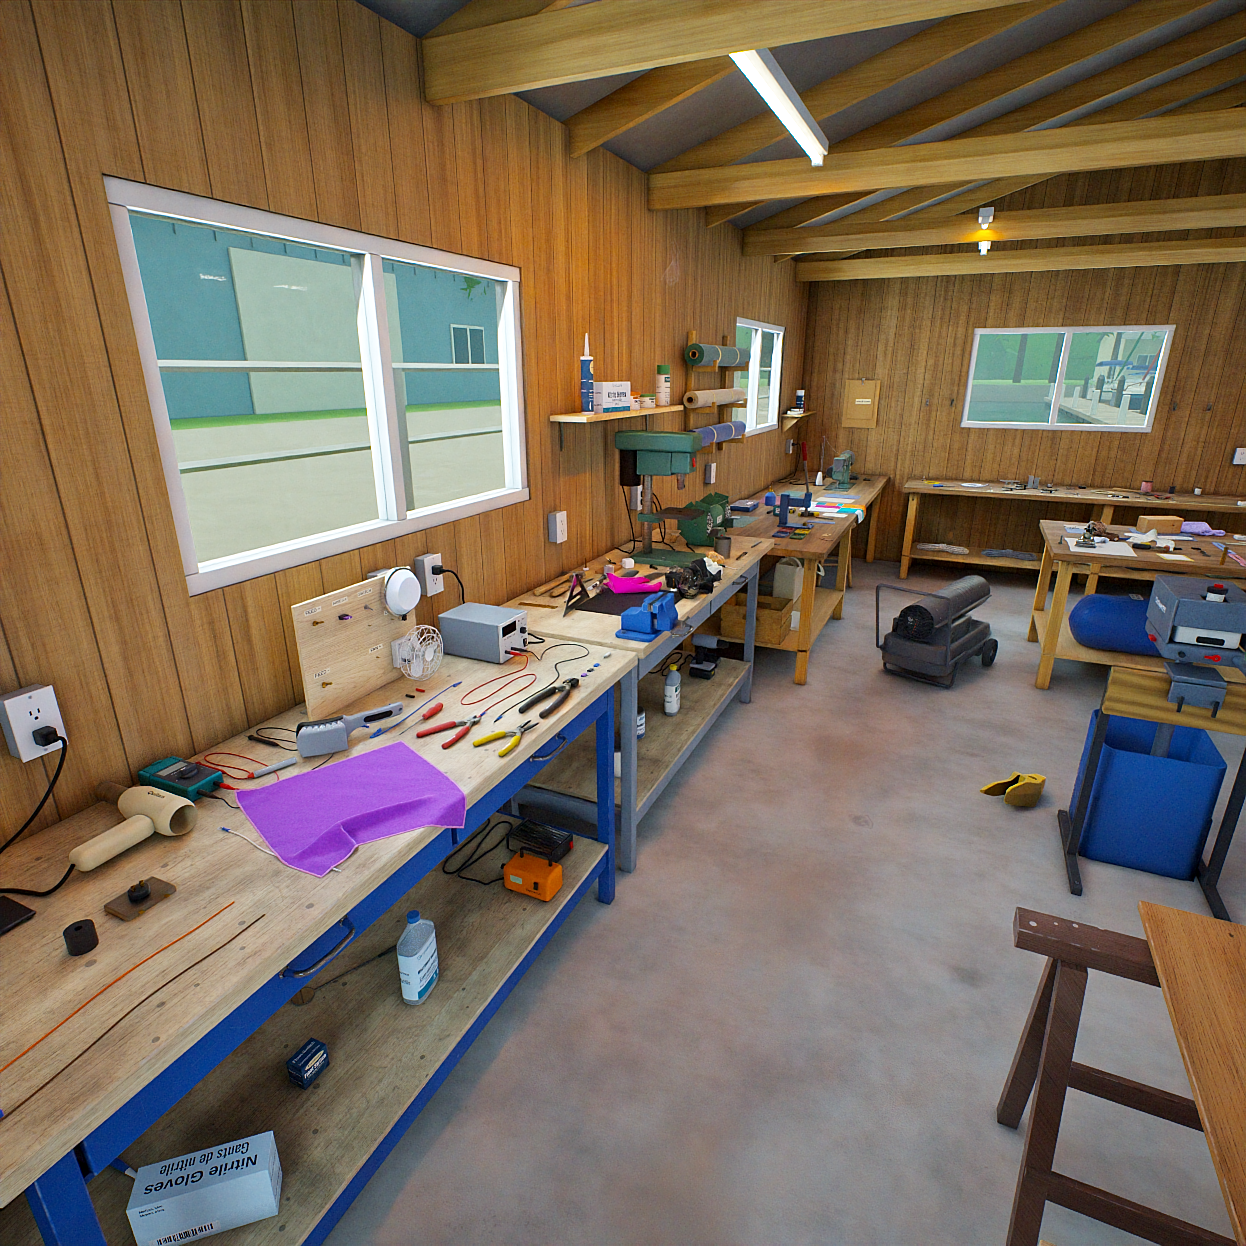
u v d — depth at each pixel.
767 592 5.175
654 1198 1.595
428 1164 1.663
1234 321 5.380
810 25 1.577
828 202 4.414
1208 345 5.482
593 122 2.609
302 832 1.355
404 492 2.153
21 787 1.325
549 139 2.549
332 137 1.736
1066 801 3.066
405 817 1.401
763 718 3.795
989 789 2.995
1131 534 4.282
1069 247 5.195
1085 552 3.879
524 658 2.178
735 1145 1.704
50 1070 0.896
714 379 4.505
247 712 1.744
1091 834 2.675
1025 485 5.905
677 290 3.778
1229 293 5.345
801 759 3.395
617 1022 2.025
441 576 2.270
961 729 3.681
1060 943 1.348
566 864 2.289
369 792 1.484
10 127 1.178
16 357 1.228
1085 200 5.527
